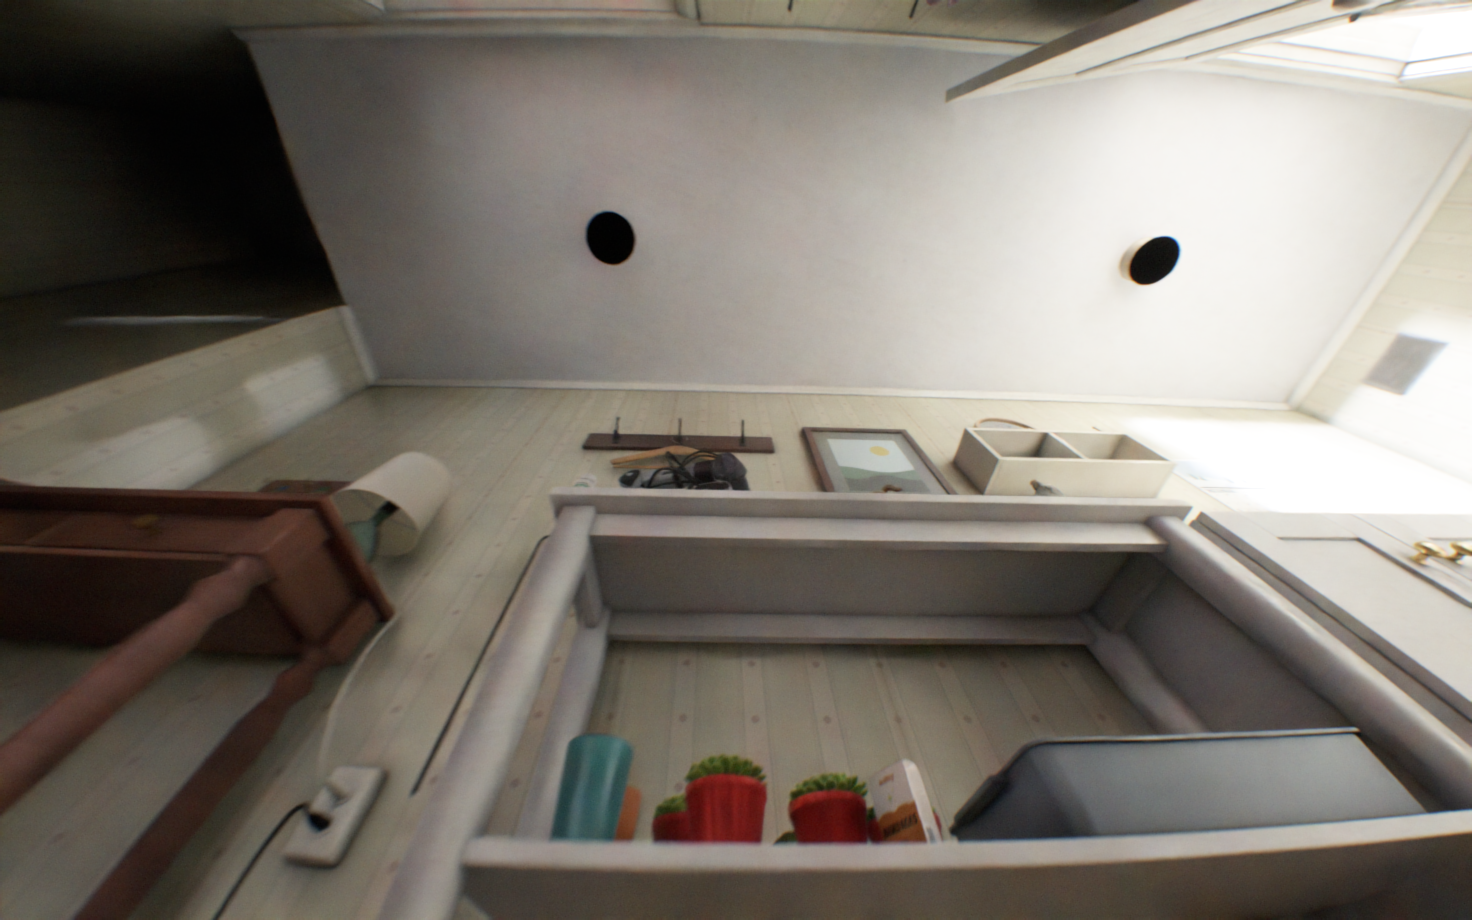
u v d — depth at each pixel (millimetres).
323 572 772
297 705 756
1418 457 1658
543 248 1775
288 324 1630
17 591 699
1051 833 405
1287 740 432
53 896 517
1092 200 1663
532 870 348
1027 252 1769
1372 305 1797
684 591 837
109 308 1834
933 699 800
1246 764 413
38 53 1449
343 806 608
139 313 1748
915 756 714
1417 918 447
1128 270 1744
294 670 718
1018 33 1315
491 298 1881
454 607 955
